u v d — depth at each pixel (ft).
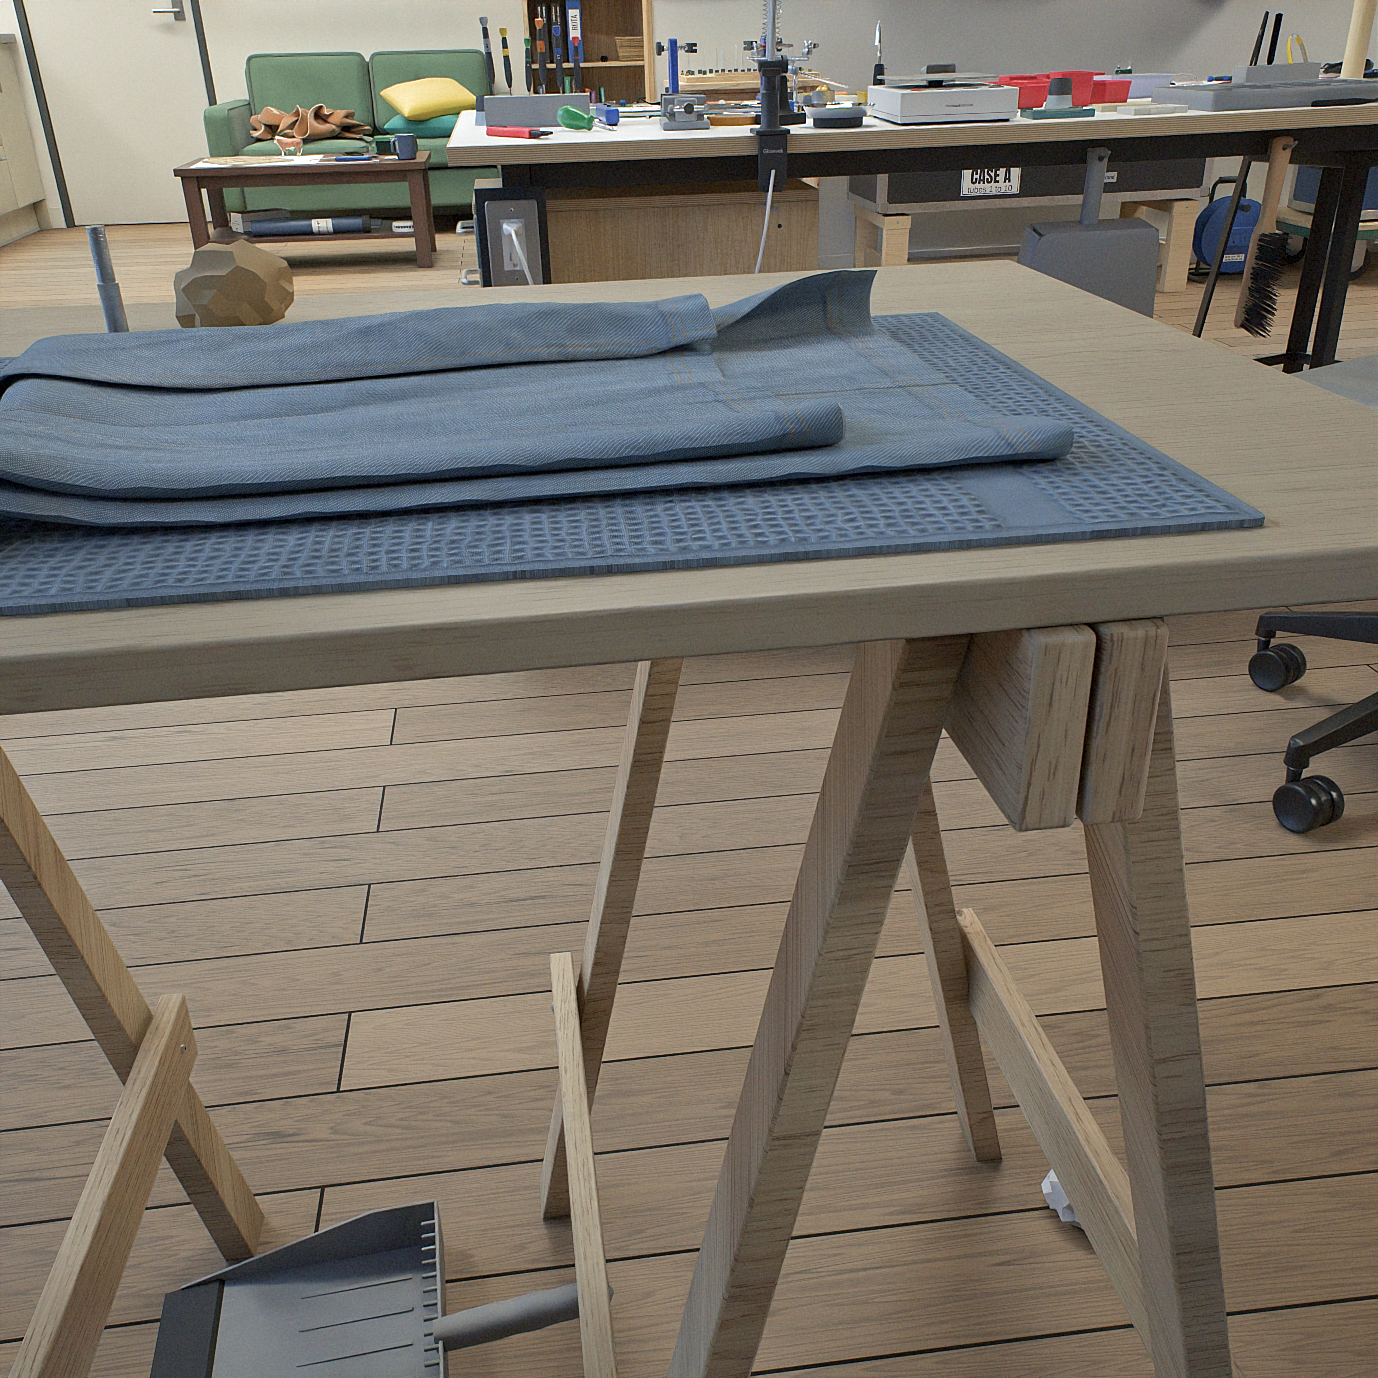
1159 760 1.589
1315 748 5.233
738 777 5.784
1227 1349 2.101
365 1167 3.849
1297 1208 3.639
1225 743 5.941
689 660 6.874
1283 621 6.254
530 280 5.929
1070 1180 2.934
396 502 1.467
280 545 1.406
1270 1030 4.267
